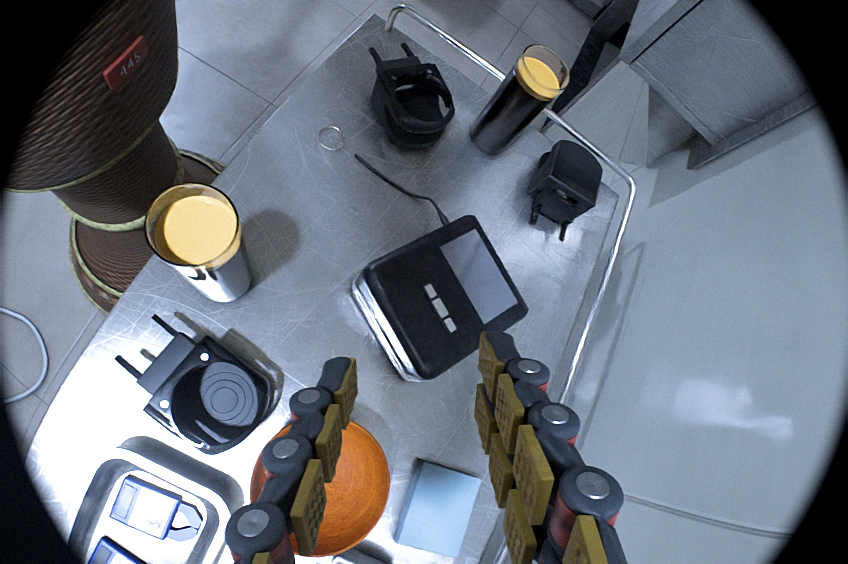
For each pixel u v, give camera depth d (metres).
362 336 0.404
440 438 0.409
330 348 0.390
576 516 0.081
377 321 0.377
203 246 0.259
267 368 0.366
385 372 0.404
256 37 1.341
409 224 0.449
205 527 0.315
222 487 0.331
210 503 0.319
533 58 0.408
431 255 0.366
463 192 0.484
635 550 0.323
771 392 0.292
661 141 0.631
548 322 0.487
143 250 0.778
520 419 0.113
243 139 1.251
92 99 0.323
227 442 0.307
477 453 0.420
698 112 0.502
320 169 0.426
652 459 0.366
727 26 0.386
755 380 0.312
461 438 0.417
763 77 0.410
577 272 0.520
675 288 0.469
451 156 0.489
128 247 0.755
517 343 0.465
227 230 0.266
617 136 0.895
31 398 0.890
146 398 0.325
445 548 0.371
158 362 0.298
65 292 0.981
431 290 0.355
